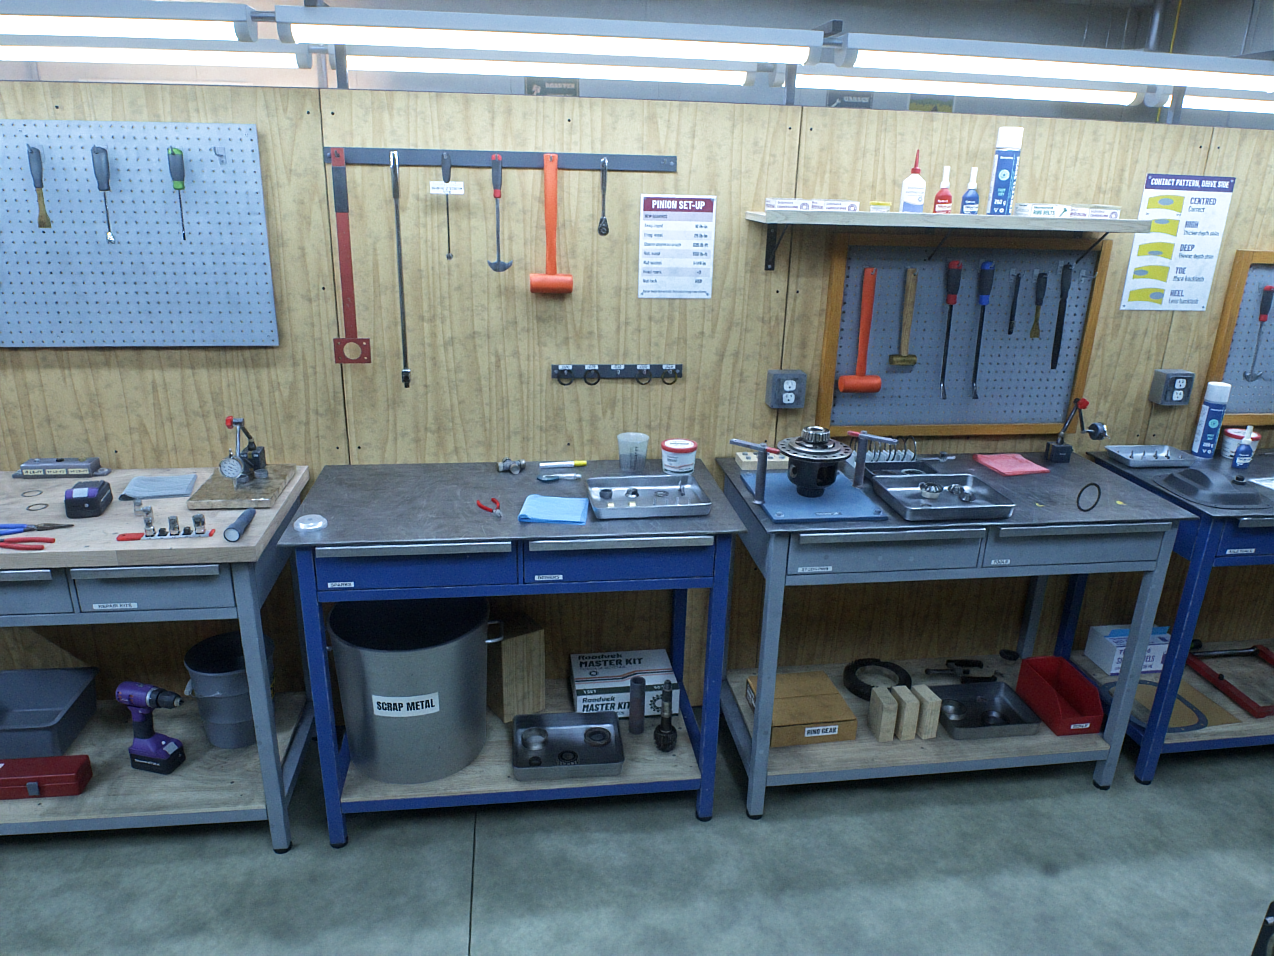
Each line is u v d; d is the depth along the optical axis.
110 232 2.154
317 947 2.009
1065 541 2.287
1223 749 2.804
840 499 2.307
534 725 2.556
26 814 2.160
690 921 2.113
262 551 2.017
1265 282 2.684
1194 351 2.756
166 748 2.320
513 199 2.325
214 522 2.080
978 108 7.628
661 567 2.159
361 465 2.499
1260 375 2.728
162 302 2.269
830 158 2.402
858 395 2.625
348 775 2.345
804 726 2.506
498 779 2.348
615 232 2.390
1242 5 6.456
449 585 2.098
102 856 2.248
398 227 2.271
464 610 2.543
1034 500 2.373
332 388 2.427
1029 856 2.341
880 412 2.654
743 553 2.777
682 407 2.586
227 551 1.956
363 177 2.256
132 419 2.380
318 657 2.114
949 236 2.487
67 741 2.398
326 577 2.048
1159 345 2.732
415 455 2.524
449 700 2.273
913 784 2.614
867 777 2.462
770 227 2.439
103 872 2.197
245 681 2.371
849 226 2.472
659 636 2.837
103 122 2.111
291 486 2.323
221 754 2.410
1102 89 2.711
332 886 2.183
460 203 2.310
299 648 2.678
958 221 2.298
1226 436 2.789
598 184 2.342
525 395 2.509
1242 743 2.632
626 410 2.565
